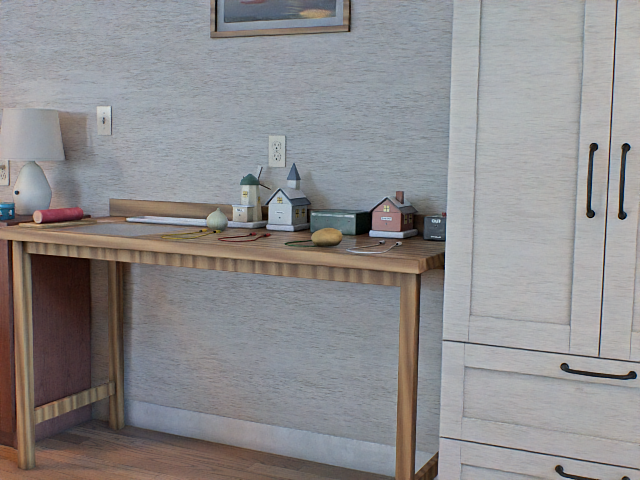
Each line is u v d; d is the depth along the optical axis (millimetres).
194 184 3279
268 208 3115
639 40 1979
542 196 2117
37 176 3387
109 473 3001
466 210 2196
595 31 2020
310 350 3124
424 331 2924
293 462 3140
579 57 2049
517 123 2127
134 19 3333
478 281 2208
